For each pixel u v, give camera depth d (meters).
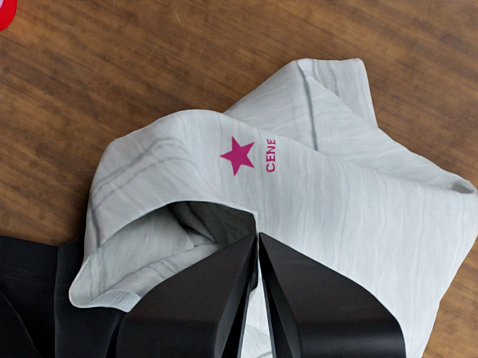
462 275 0.192
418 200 0.160
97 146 0.200
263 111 0.165
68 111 0.199
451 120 0.185
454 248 0.165
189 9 0.188
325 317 0.076
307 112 0.162
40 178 0.204
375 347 0.071
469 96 0.183
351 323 0.074
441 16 0.180
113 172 0.151
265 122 0.164
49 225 0.207
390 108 0.186
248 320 0.169
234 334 0.117
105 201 0.149
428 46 0.182
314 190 0.156
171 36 0.190
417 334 0.172
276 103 0.164
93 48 0.194
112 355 0.207
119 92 0.196
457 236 0.164
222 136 0.155
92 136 0.199
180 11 0.189
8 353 0.181
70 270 0.162
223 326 0.081
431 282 0.168
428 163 0.180
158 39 0.191
